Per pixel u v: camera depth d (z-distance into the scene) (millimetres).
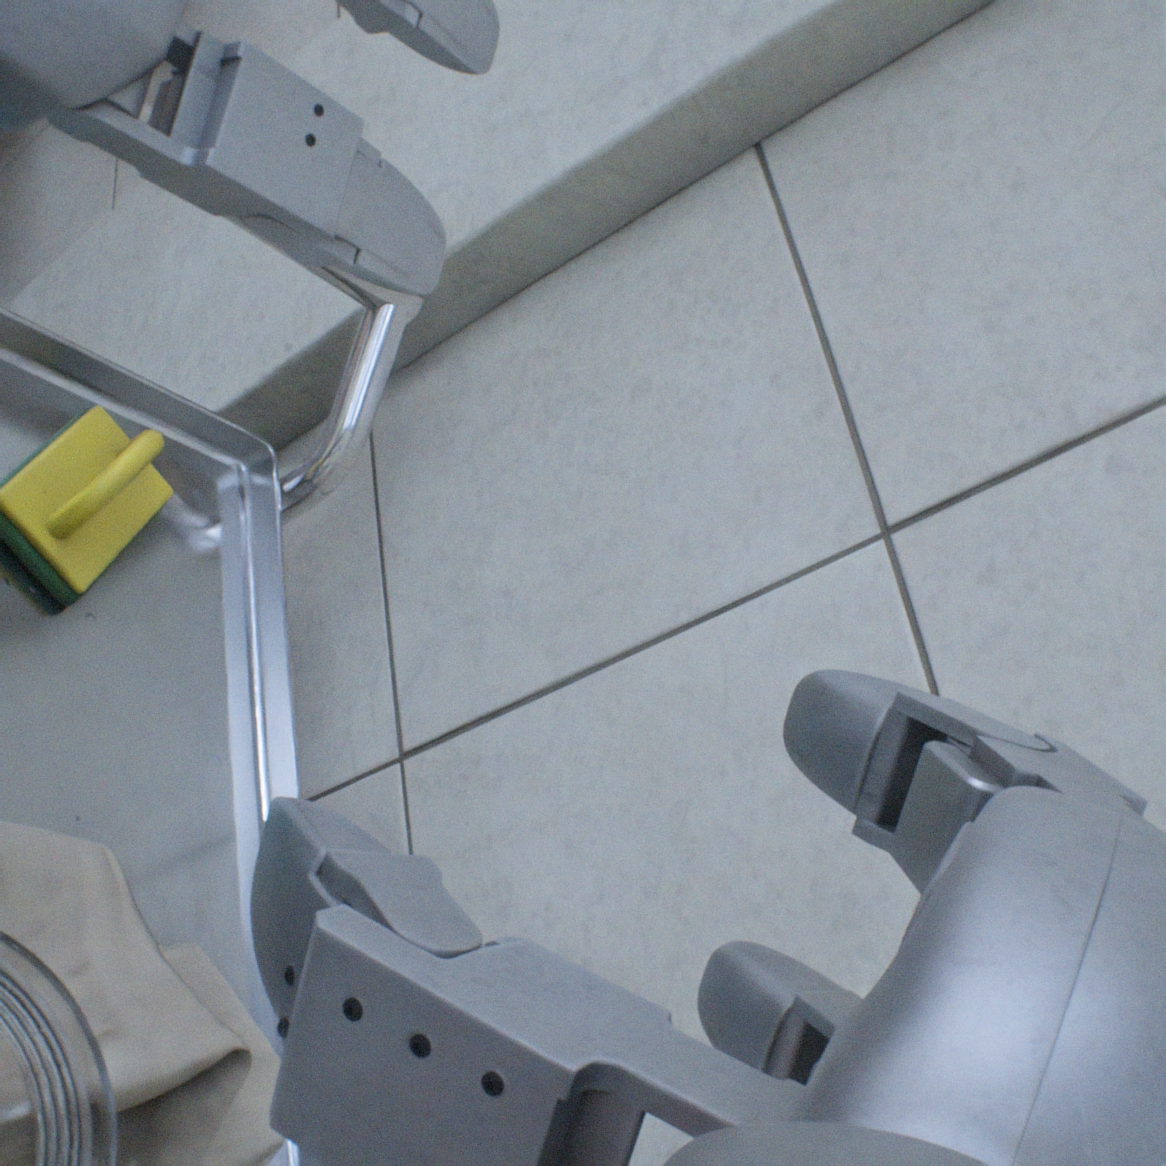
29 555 579
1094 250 576
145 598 641
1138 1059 107
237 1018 560
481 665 719
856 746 222
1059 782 177
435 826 701
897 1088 105
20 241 1306
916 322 622
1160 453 528
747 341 681
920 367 612
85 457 619
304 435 886
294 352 818
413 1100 131
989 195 619
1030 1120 101
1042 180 604
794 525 627
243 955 598
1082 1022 110
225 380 856
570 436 735
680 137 707
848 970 539
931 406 602
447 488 781
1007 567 554
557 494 726
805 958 552
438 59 296
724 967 246
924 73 667
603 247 769
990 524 565
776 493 639
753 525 641
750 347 678
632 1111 125
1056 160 602
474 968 138
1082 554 536
